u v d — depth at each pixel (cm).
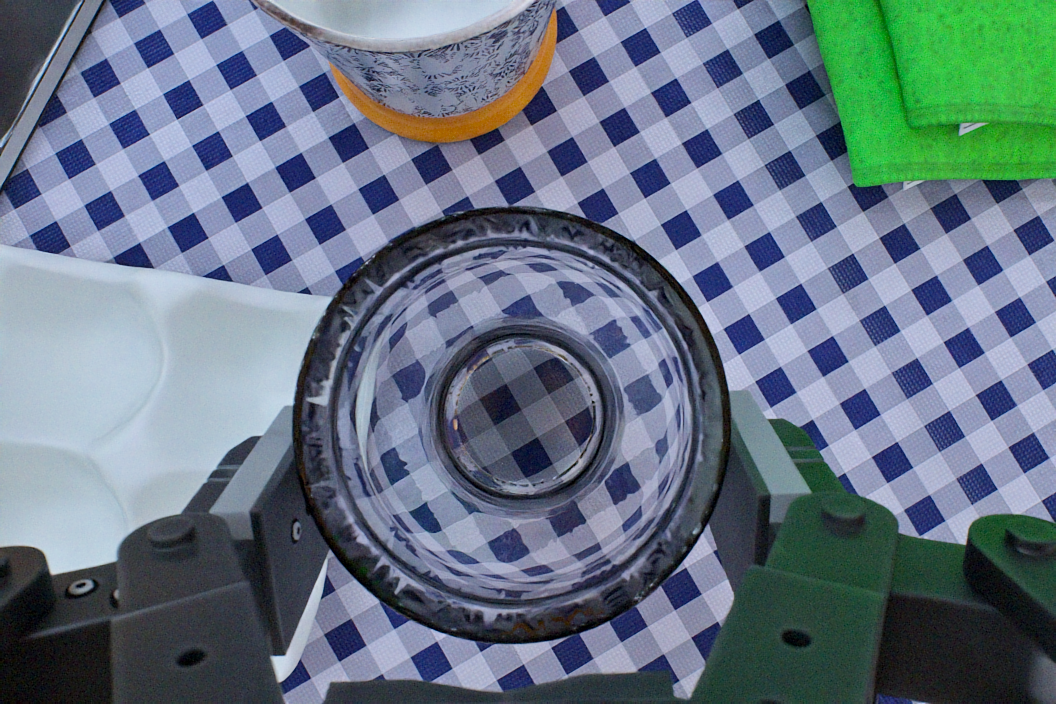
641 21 28.7
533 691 7.6
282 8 18.8
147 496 24.0
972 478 27.8
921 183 28.5
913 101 24.2
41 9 27.5
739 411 13.0
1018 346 28.1
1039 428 28.0
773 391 28.0
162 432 24.2
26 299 25.2
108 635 9.4
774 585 7.8
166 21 28.6
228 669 7.0
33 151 28.2
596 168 28.4
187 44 28.5
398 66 20.3
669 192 28.4
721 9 28.8
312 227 28.1
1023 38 23.9
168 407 24.8
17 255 24.1
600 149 28.4
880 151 25.3
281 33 28.6
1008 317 28.2
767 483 10.8
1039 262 28.3
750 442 12.0
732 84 28.6
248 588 8.1
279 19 18.8
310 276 28.0
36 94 27.6
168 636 7.4
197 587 9.0
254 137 28.3
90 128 28.3
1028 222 28.4
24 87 27.3
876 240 28.3
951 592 9.3
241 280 28.0
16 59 27.3
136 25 28.5
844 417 27.9
